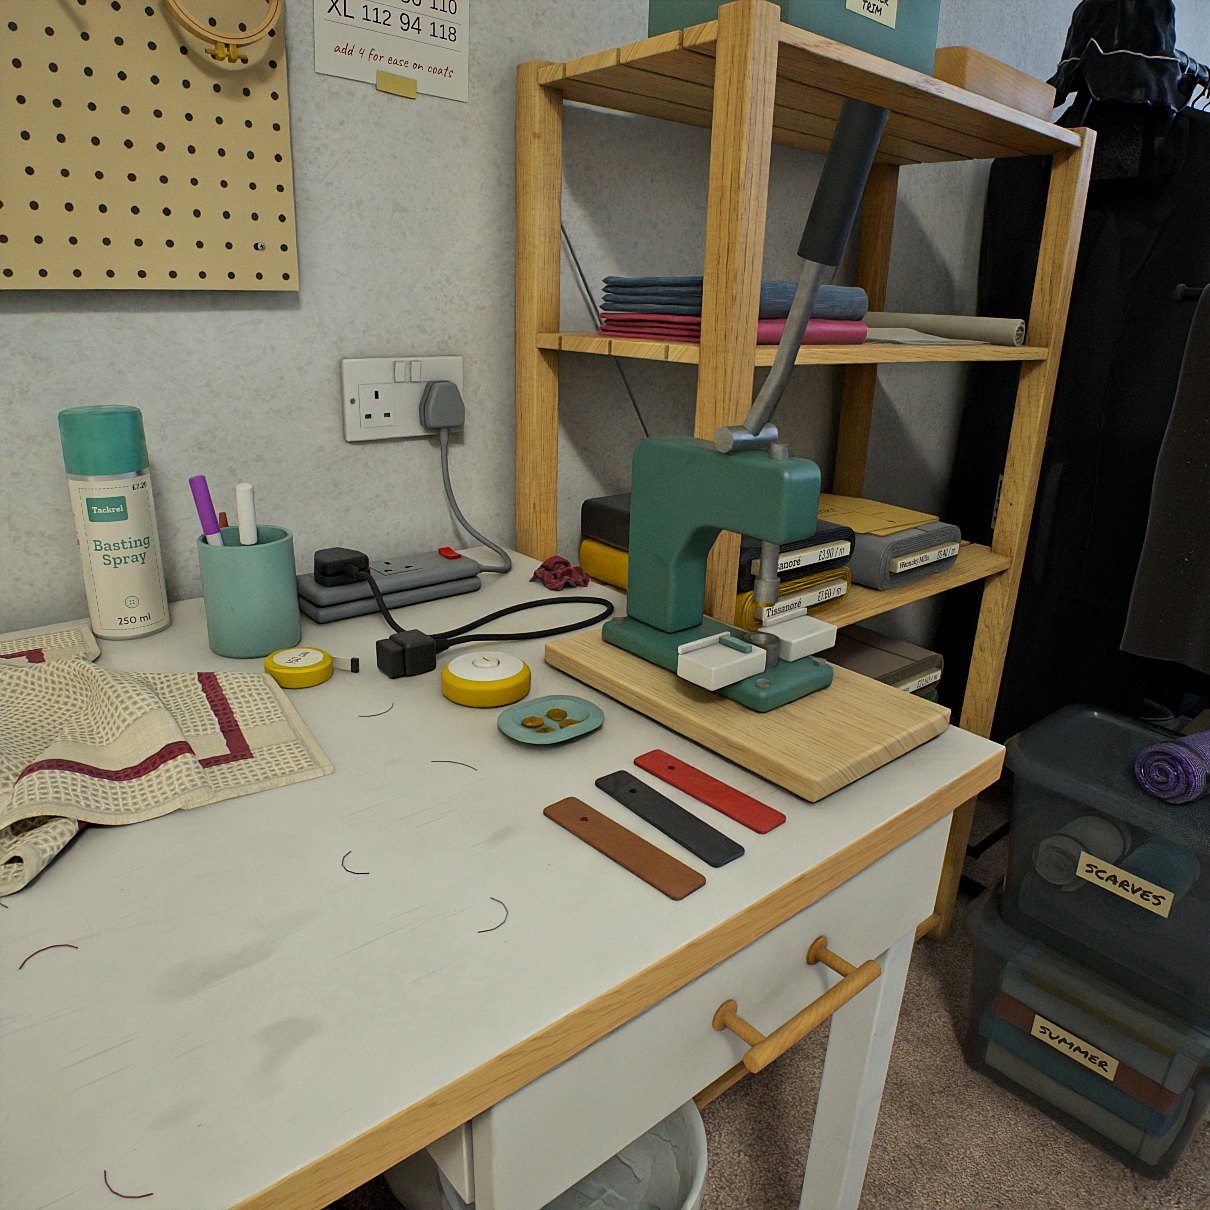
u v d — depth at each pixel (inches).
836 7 31.07
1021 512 49.59
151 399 31.66
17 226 26.79
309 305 34.45
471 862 18.69
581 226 41.65
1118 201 55.34
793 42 28.76
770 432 24.48
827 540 39.41
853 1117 28.40
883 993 26.63
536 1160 15.91
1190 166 52.12
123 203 28.53
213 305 32.15
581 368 43.98
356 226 34.77
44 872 17.70
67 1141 11.98
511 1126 15.14
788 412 55.37
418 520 40.36
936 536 45.91
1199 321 41.77
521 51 37.15
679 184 44.76
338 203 34.05
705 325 31.24
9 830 18.36
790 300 35.05
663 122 43.03
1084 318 58.70
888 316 51.20
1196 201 51.99
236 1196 11.39
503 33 36.39
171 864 18.18
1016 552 50.37
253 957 15.72
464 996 15.06
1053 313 46.03
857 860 20.18
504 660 26.74
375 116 34.00
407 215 36.00
